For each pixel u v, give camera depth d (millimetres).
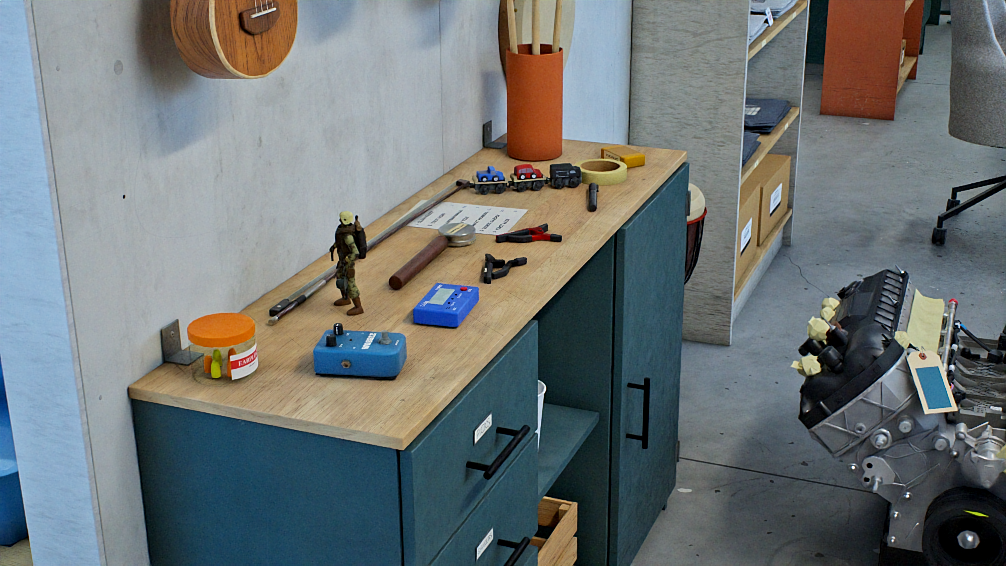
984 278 4534
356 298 2073
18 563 1964
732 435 3532
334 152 2318
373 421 1755
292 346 1975
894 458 2711
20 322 1758
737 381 3827
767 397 3733
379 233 2423
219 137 1989
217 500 1873
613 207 2545
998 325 4173
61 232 1692
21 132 1648
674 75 3823
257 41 1796
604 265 2537
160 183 1870
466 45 2776
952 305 3081
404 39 2509
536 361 2129
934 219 5090
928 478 2704
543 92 2771
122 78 1763
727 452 3448
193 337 1840
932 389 2638
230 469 1844
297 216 2229
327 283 2202
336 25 2267
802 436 3523
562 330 2618
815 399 2734
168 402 1839
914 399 2670
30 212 1687
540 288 2174
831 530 3106
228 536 1888
